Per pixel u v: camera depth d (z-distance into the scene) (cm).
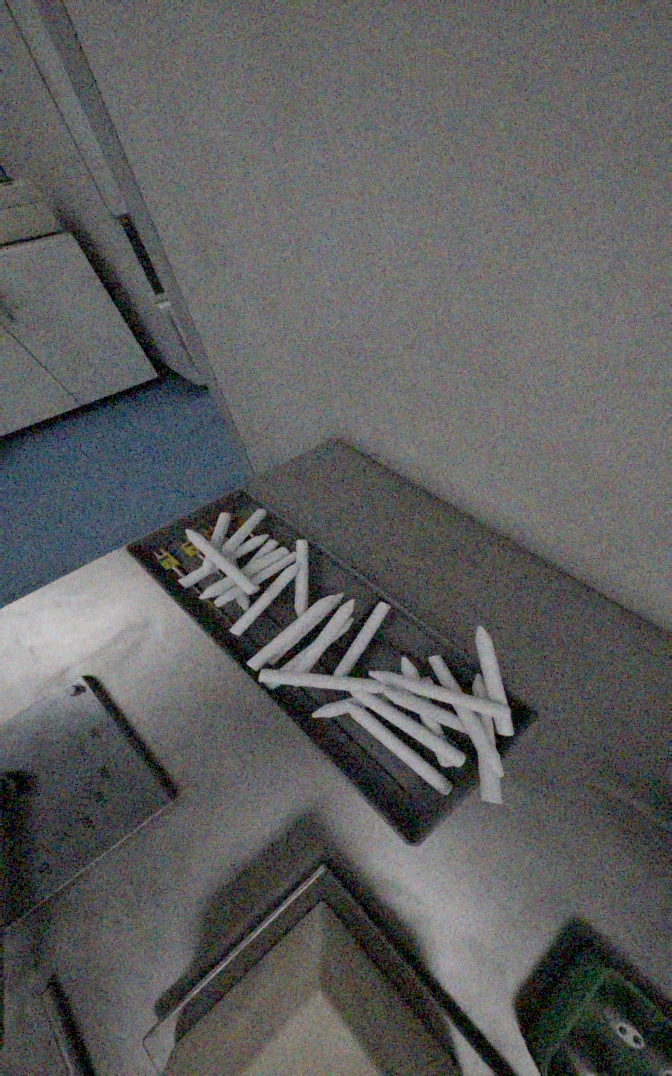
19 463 155.6
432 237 19.9
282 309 33.4
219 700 28.7
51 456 157.6
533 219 16.4
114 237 115.8
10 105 98.9
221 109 22.6
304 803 25.0
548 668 29.6
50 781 25.2
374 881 22.7
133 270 124.6
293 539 36.7
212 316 43.3
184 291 43.4
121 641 31.5
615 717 27.5
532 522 32.2
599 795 24.9
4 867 22.8
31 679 29.9
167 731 27.6
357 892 22.5
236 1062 15.1
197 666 30.2
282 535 37.0
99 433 165.2
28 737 26.7
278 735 27.3
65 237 118.3
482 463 30.9
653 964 20.6
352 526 37.7
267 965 19.3
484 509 35.6
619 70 12.1
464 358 24.3
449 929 21.5
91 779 25.2
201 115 23.9
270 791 25.4
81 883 23.0
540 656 30.1
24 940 21.6
